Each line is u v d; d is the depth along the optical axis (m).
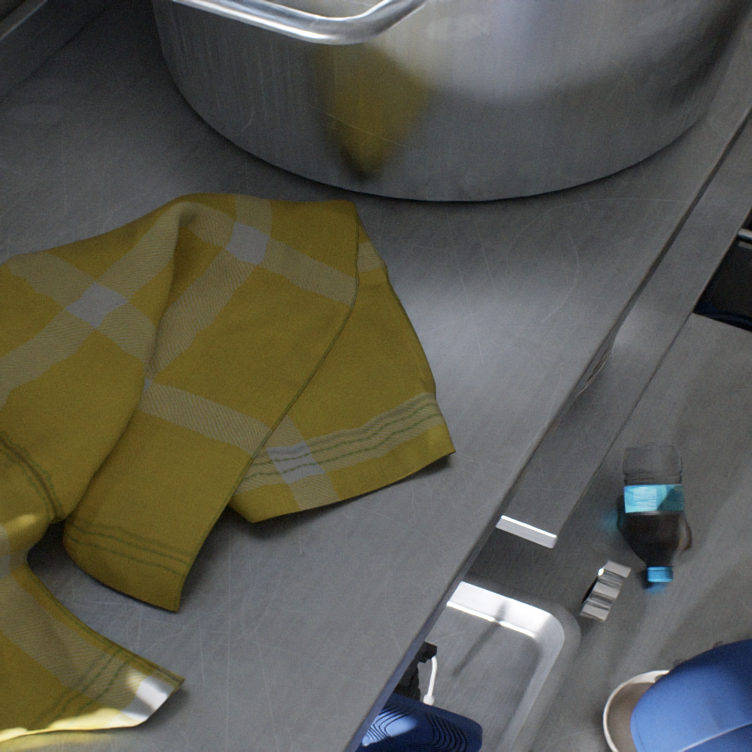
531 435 0.435
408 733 0.775
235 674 0.384
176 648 0.389
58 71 0.537
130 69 0.538
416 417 0.428
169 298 0.443
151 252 0.419
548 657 1.191
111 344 0.407
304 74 0.439
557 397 0.444
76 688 0.368
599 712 1.176
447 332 0.460
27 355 0.410
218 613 0.395
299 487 0.412
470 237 0.486
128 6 0.562
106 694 0.367
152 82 0.534
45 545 0.408
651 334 0.863
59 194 0.497
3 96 0.526
